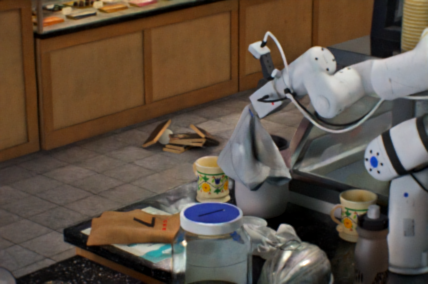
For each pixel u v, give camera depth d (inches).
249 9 271.32
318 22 291.41
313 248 95.48
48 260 180.88
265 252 101.47
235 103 265.13
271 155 105.08
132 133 243.73
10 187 212.62
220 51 266.84
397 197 98.24
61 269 103.99
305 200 114.86
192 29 258.26
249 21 272.24
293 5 283.31
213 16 262.52
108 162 225.86
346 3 299.52
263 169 104.90
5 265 179.10
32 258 181.64
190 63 260.14
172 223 108.54
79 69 235.77
